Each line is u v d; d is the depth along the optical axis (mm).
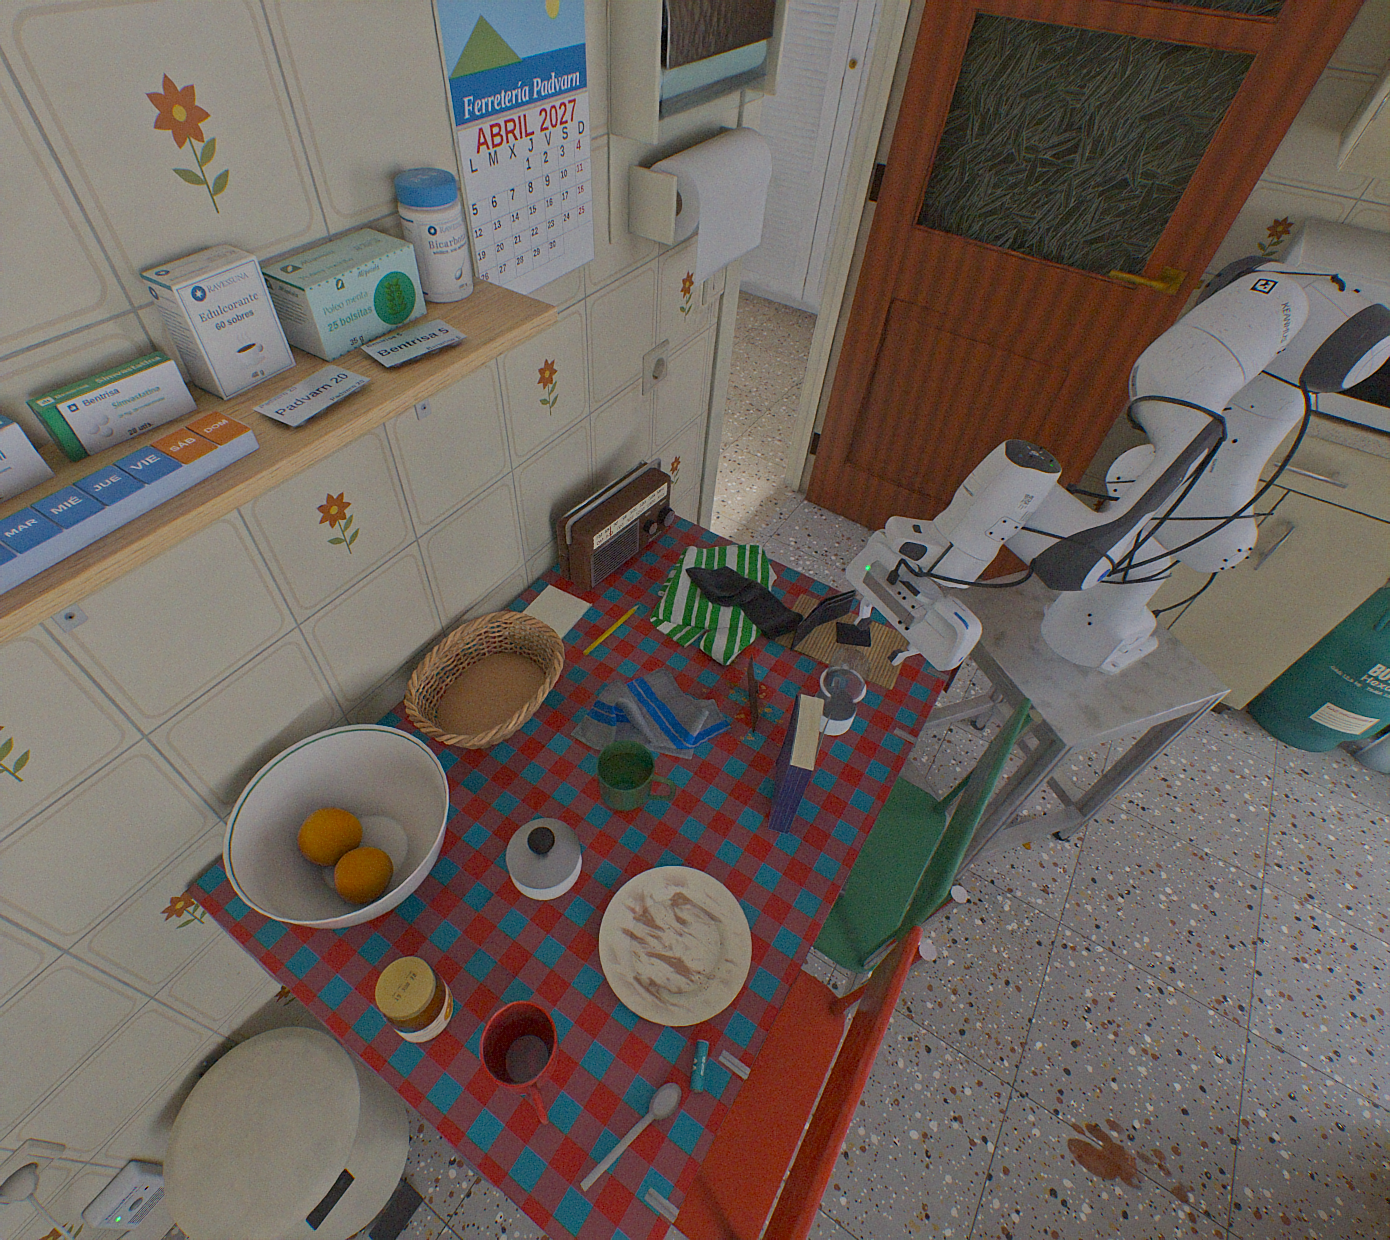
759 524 2592
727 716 1131
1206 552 1082
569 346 1104
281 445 596
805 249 3468
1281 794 1935
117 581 684
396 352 688
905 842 1323
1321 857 1819
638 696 1147
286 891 889
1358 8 1269
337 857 917
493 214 859
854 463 2472
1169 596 1903
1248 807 1905
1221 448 1035
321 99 645
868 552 994
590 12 854
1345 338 823
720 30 958
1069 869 1772
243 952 1095
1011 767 1959
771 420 3042
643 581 1321
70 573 492
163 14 528
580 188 962
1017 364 1963
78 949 836
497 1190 1321
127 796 800
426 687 1093
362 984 856
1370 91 1400
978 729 2030
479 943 892
